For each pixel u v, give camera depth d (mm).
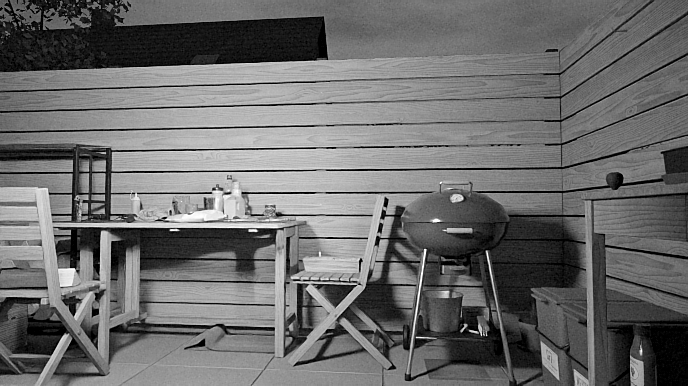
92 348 1982
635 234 1077
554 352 1771
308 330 2945
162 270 2939
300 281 2292
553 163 2691
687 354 1322
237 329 2939
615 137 2064
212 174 2928
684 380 1324
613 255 2085
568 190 2614
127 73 3025
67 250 2608
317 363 2276
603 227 1235
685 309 1586
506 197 2714
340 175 2833
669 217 948
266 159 2891
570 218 2569
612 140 2092
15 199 1681
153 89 2999
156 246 2950
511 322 2680
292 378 2068
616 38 2053
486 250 2089
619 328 1340
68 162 3046
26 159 3082
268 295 2852
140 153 2990
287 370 2181
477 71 2765
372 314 2774
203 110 2953
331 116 2855
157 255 2947
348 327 2217
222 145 2928
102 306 2196
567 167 2681
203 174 2935
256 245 2875
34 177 3069
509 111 2733
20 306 2538
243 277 2876
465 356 2391
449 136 2767
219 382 2019
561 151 2697
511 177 2715
